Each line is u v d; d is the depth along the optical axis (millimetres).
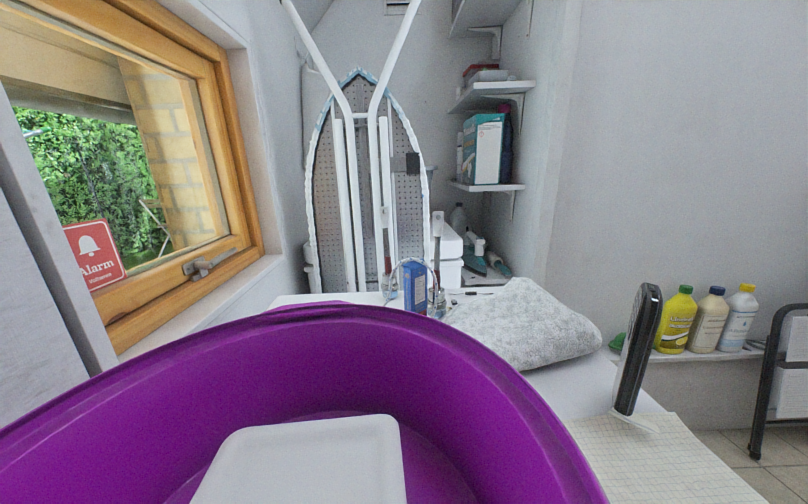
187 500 220
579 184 920
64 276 236
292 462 185
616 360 1036
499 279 1104
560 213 949
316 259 851
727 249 999
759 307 1075
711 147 890
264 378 270
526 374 342
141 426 207
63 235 236
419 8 1208
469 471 220
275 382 275
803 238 990
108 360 269
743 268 1023
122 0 414
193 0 493
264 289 723
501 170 1063
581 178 914
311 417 290
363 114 740
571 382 327
